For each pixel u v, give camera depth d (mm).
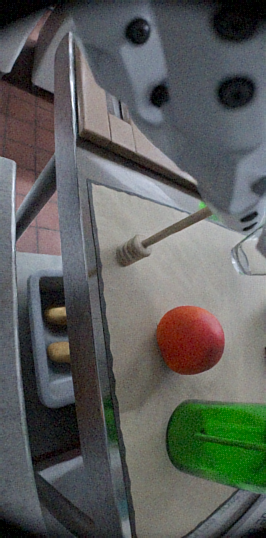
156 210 264
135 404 179
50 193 463
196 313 190
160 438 184
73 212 207
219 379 254
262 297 388
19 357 121
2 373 113
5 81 1219
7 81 1228
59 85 259
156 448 179
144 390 188
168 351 185
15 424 109
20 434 109
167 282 242
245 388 283
